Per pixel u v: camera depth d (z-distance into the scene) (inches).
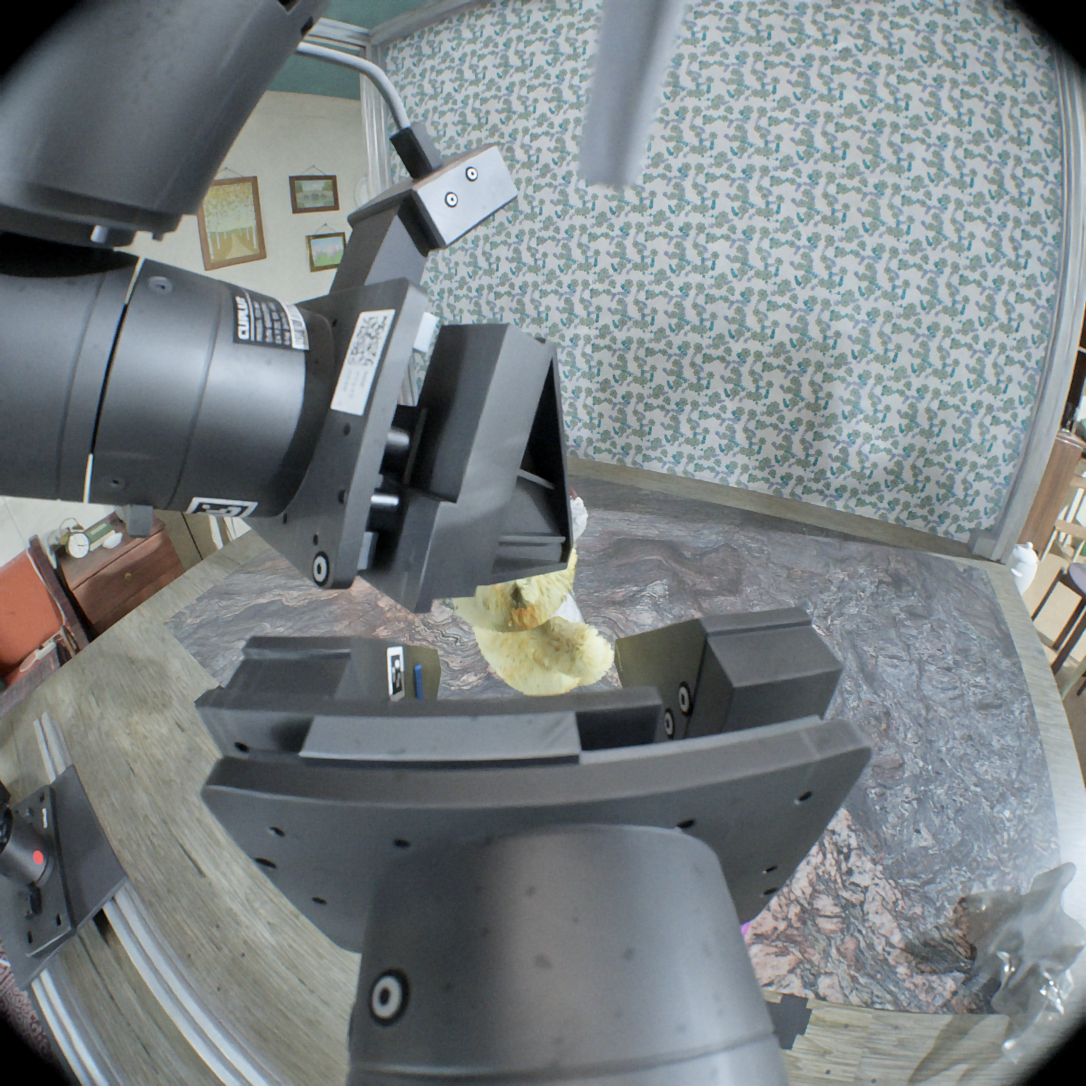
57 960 5.78
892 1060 4.97
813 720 2.66
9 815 7.17
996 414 19.60
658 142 21.60
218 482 3.61
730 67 16.66
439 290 34.75
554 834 2.10
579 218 26.80
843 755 2.17
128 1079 3.64
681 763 2.24
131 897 8.94
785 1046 6.47
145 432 2.80
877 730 14.62
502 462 4.44
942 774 12.27
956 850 9.71
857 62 12.88
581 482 33.36
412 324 3.64
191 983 7.21
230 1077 4.80
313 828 2.10
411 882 2.01
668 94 19.36
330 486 3.93
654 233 25.27
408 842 2.24
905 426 23.54
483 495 4.37
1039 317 15.11
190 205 2.32
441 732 2.48
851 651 18.23
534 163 25.66
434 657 6.52
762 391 27.54
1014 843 8.92
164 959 7.19
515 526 6.30
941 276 17.80
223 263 59.50
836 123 16.01
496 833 2.13
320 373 3.96
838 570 23.16
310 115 59.67
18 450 1.99
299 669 3.14
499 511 4.62
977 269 16.24
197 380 2.99
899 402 23.07
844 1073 5.21
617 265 27.58
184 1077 4.63
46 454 2.21
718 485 32.20
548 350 4.44
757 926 9.73
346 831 2.12
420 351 4.00
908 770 12.85
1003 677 15.04
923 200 15.98
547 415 5.29
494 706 2.68
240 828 2.13
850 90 14.27
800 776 2.20
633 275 27.49
